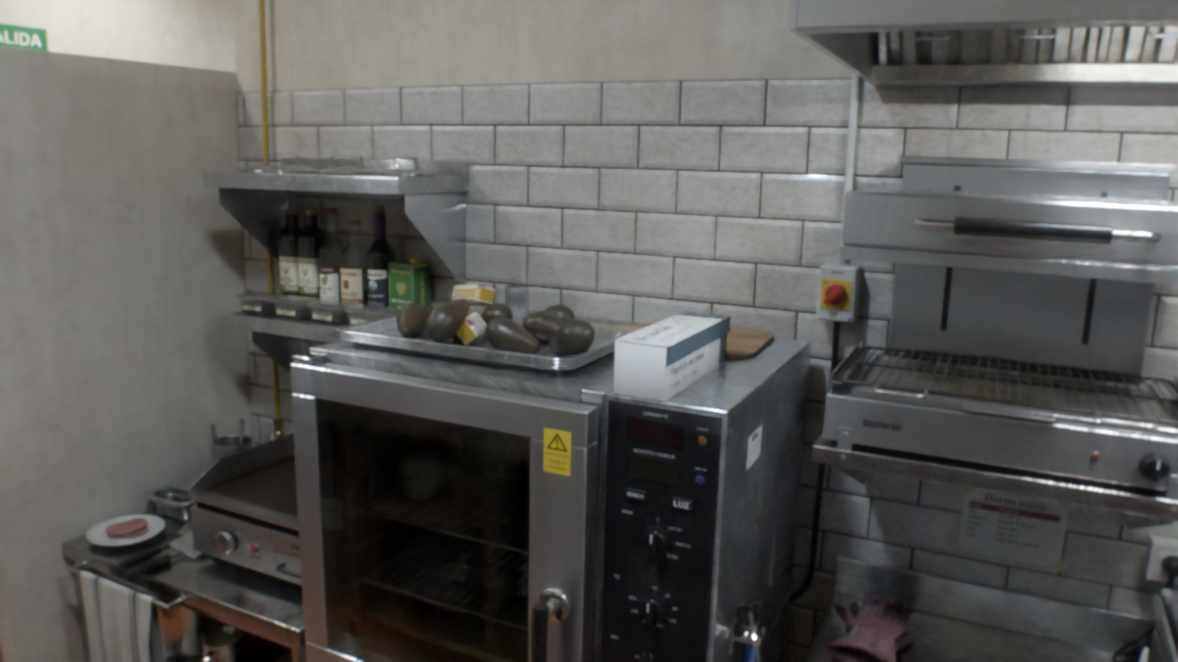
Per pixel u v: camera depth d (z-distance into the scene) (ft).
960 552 6.125
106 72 7.275
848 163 5.977
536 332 5.540
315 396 5.358
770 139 6.265
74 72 7.014
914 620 6.137
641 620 4.769
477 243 7.557
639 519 4.668
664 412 4.496
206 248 8.456
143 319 7.895
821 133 6.096
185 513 7.861
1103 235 3.996
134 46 13.177
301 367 5.370
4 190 6.609
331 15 7.880
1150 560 5.461
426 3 7.403
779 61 6.166
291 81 8.222
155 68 7.703
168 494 8.164
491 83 7.248
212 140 8.371
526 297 6.886
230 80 8.480
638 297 6.957
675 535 4.586
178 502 7.791
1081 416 4.514
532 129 7.122
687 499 4.520
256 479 7.408
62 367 7.217
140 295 7.838
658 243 6.790
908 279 5.696
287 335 7.669
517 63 7.107
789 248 6.336
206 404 8.661
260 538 6.699
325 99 8.039
